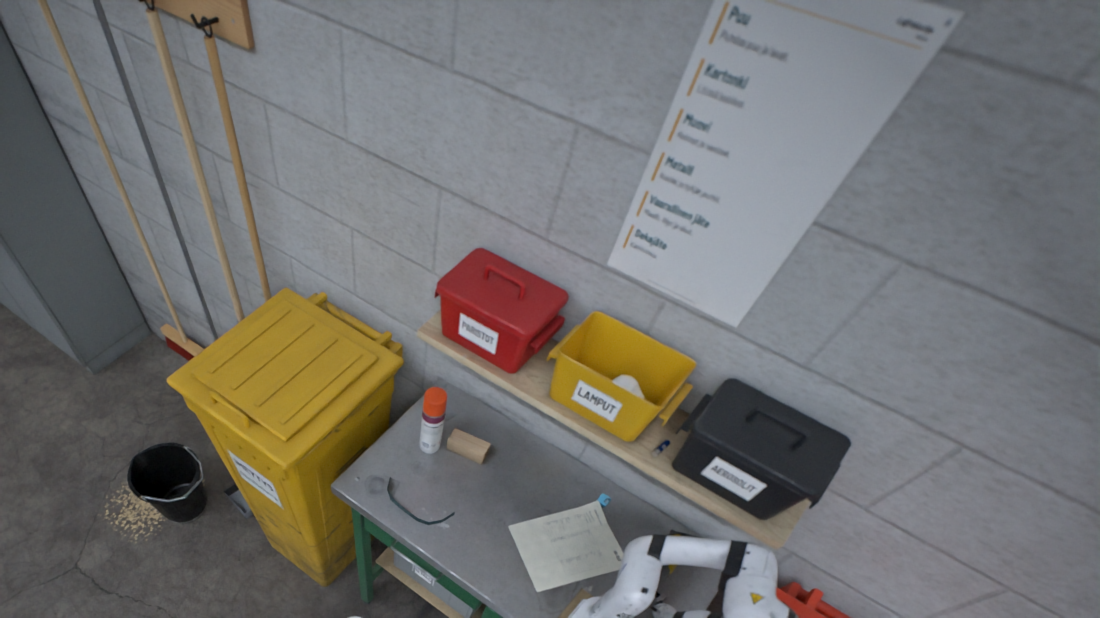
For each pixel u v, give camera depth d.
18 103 1.952
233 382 1.456
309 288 1.750
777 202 0.823
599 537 1.401
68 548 2.427
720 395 1.026
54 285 2.419
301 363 1.477
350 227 1.439
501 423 1.553
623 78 0.839
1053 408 0.789
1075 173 0.630
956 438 0.893
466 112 1.030
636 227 0.977
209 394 1.413
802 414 1.006
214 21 1.213
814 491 0.939
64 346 2.727
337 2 1.039
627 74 0.832
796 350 0.954
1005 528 0.941
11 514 2.500
